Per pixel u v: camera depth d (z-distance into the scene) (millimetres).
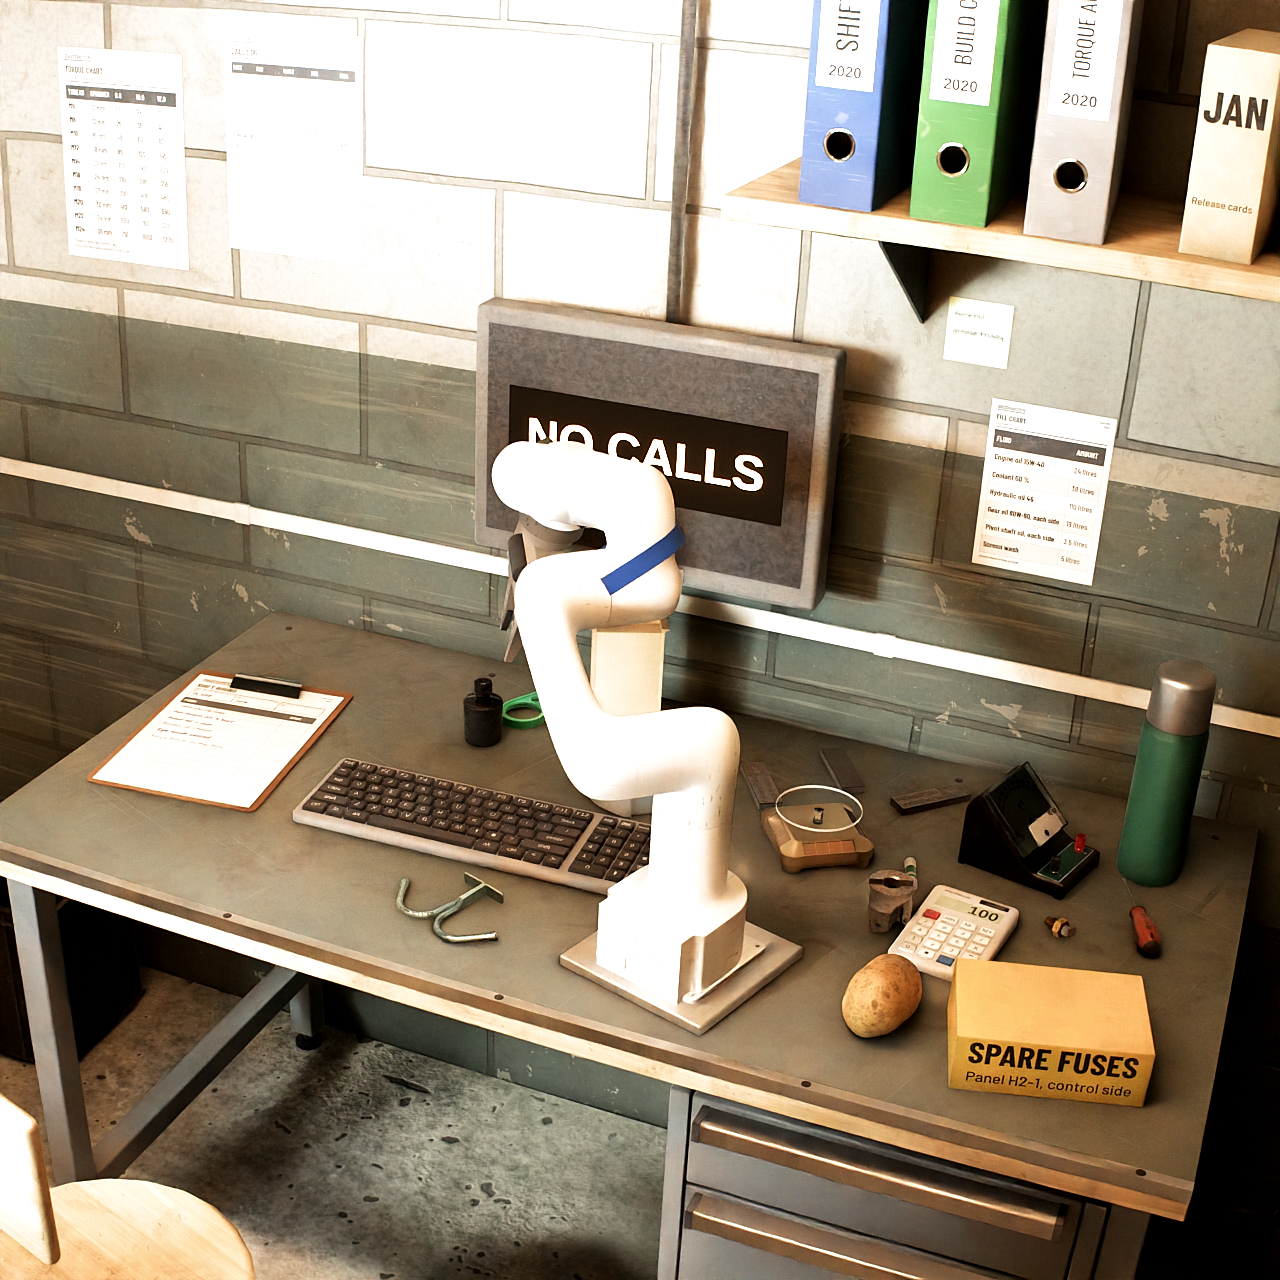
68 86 2389
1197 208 1651
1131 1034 1682
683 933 1765
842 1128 1696
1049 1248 1706
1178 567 2082
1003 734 2252
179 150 2363
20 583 2783
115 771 2154
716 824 1761
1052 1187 1633
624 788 1704
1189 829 2162
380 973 1838
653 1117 2723
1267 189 1653
